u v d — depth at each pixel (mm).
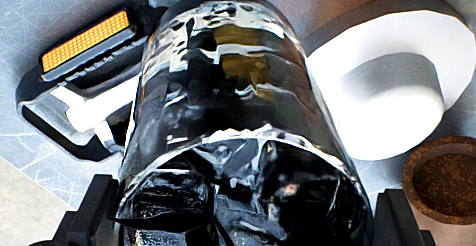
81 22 363
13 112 402
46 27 361
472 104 490
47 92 367
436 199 503
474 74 464
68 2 351
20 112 381
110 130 411
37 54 373
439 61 422
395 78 401
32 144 427
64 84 365
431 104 412
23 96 374
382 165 525
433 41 409
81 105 386
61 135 415
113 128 426
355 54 403
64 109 409
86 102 386
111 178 230
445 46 415
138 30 352
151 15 357
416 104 409
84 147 428
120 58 388
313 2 386
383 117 412
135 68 383
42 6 350
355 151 432
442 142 510
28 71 381
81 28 366
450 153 519
